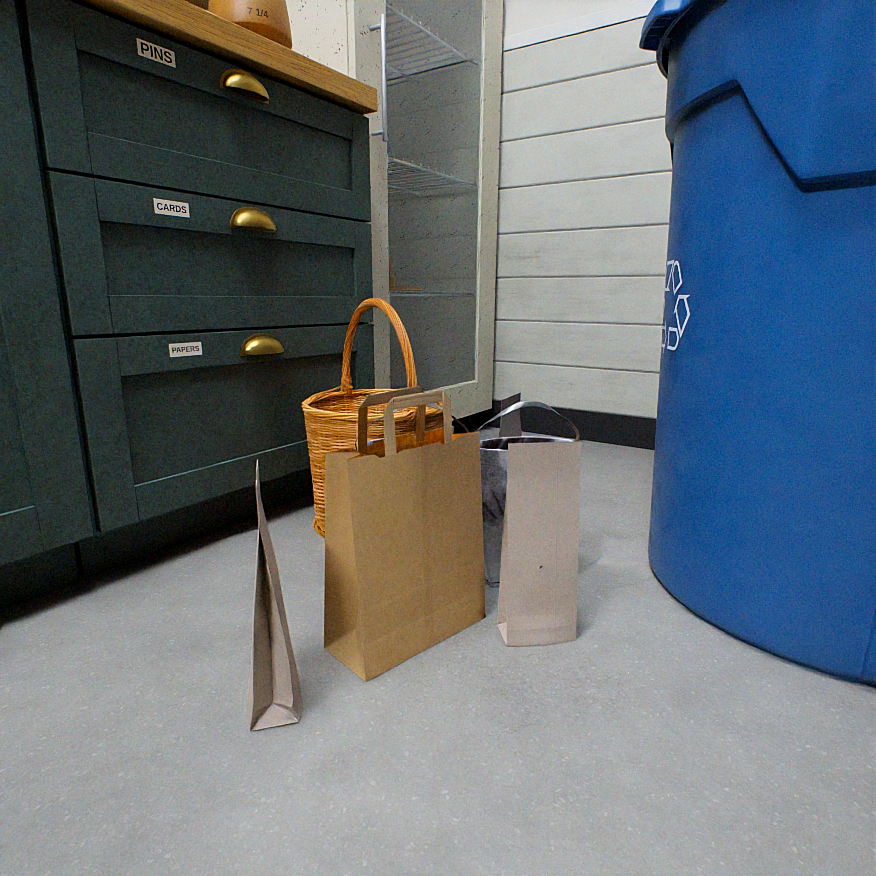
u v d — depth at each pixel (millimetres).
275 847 499
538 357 1968
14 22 726
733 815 533
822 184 628
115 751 603
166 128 910
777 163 661
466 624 830
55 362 817
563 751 607
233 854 492
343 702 677
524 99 1822
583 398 1908
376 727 639
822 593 708
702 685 712
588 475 1551
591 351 1862
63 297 826
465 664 749
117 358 888
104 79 827
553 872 479
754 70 655
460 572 810
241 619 850
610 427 1875
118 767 582
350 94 1185
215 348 1028
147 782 564
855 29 572
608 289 1794
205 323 1005
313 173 1170
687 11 758
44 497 829
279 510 1283
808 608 721
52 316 806
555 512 771
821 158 612
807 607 722
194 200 957
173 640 797
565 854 494
